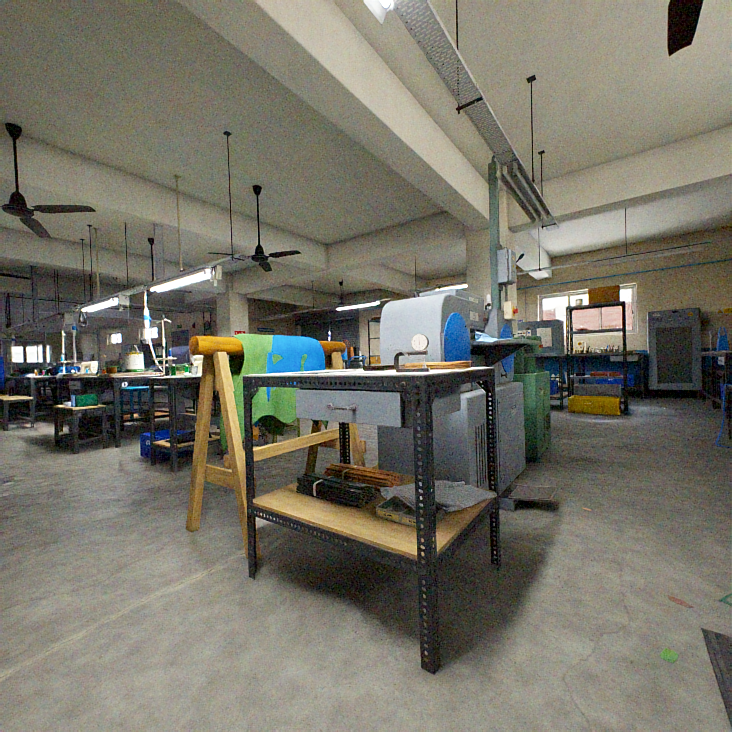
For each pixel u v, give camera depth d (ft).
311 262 21.373
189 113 10.569
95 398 12.881
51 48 8.411
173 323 43.447
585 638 3.595
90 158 12.695
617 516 6.243
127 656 3.556
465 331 6.274
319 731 2.772
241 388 5.896
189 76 9.248
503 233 15.990
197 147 12.187
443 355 5.509
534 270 19.776
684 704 2.924
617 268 24.895
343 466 5.494
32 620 4.131
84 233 19.560
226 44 8.371
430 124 10.998
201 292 31.019
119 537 6.042
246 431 4.741
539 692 3.038
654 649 3.453
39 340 51.518
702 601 4.098
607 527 5.857
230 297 28.198
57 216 17.355
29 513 7.231
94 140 11.716
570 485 7.773
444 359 5.613
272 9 6.177
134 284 31.554
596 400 16.889
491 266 9.327
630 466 8.979
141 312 42.487
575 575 4.608
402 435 6.307
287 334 42.280
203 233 16.012
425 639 3.626
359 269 25.148
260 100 10.122
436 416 3.951
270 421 6.753
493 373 4.760
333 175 14.214
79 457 11.711
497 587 4.404
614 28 8.331
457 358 5.940
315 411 4.003
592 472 8.593
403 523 3.940
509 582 4.496
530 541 5.471
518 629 3.727
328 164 13.424
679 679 3.141
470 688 3.086
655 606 4.027
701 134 12.491
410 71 9.281
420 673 3.242
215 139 11.785
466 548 5.316
